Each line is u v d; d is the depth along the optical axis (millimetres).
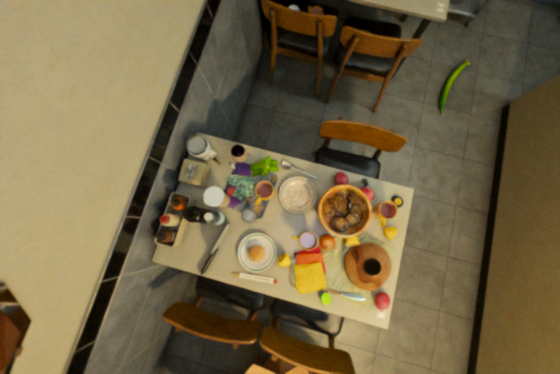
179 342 1947
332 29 1636
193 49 1220
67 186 762
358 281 1255
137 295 1303
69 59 671
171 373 1911
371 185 1409
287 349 1269
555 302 1436
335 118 2263
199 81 1355
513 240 1807
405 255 2059
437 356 1931
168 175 1295
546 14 2447
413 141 2226
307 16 1541
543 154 1751
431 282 2023
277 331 1380
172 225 1253
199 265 1335
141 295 1343
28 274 715
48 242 749
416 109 2278
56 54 637
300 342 1370
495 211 2044
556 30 2417
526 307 1590
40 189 686
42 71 616
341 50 1875
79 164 783
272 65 2108
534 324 1517
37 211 693
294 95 2301
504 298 1757
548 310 1461
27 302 734
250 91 2307
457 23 2430
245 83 2110
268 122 2257
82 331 976
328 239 1285
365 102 2290
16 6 536
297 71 2343
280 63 2357
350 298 1306
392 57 1685
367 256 1263
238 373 1911
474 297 2004
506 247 1849
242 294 1576
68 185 765
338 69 1902
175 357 1929
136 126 986
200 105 1437
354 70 1918
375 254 1265
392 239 1358
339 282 1319
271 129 2245
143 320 1438
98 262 976
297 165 1429
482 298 1946
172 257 1342
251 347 1941
